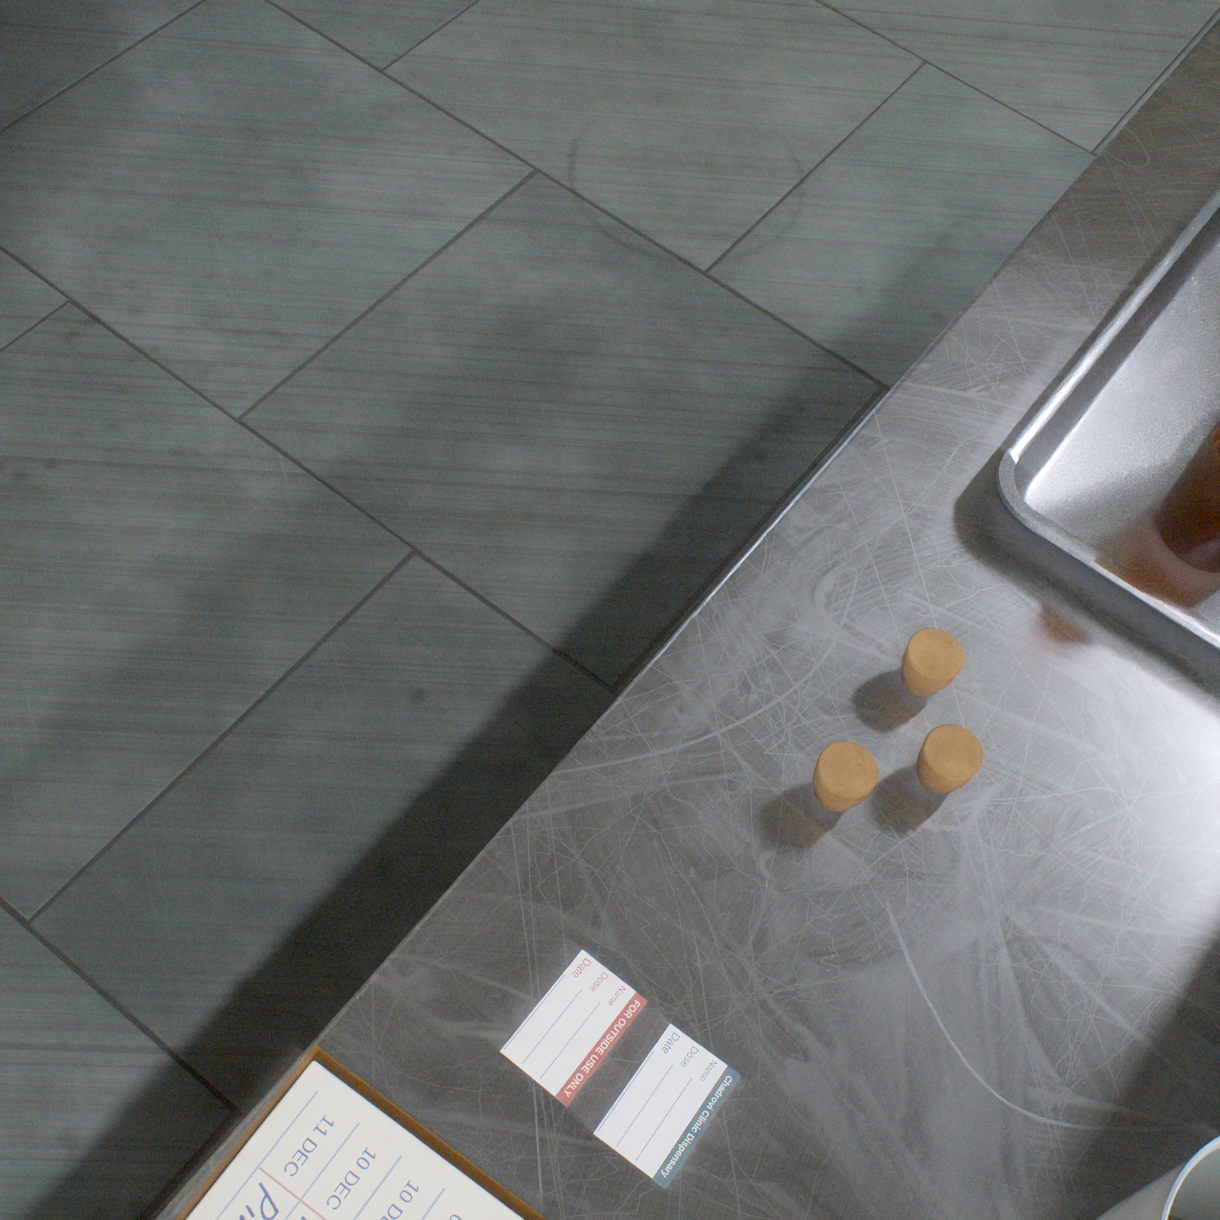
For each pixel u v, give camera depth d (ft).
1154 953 1.923
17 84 6.412
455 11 6.902
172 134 6.343
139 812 4.810
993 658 2.126
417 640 5.213
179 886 4.692
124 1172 4.260
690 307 6.114
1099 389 2.391
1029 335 2.447
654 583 5.422
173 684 5.046
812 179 6.549
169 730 4.961
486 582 5.359
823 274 6.269
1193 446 2.353
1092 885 1.963
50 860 4.702
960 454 2.308
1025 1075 1.828
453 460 5.616
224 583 5.260
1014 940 1.915
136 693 5.017
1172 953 1.925
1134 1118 1.813
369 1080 1.755
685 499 5.624
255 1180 1.646
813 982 1.863
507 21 6.898
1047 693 2.105
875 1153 1.765
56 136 6.275
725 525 5.581
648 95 6.731
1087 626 2.168
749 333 6.072
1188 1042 1.867
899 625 2.140
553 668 5.205
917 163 6.662
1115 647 2.154
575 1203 1.707
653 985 1.843
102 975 4.531
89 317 5.811
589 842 1.930
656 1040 1.809
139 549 5.299
